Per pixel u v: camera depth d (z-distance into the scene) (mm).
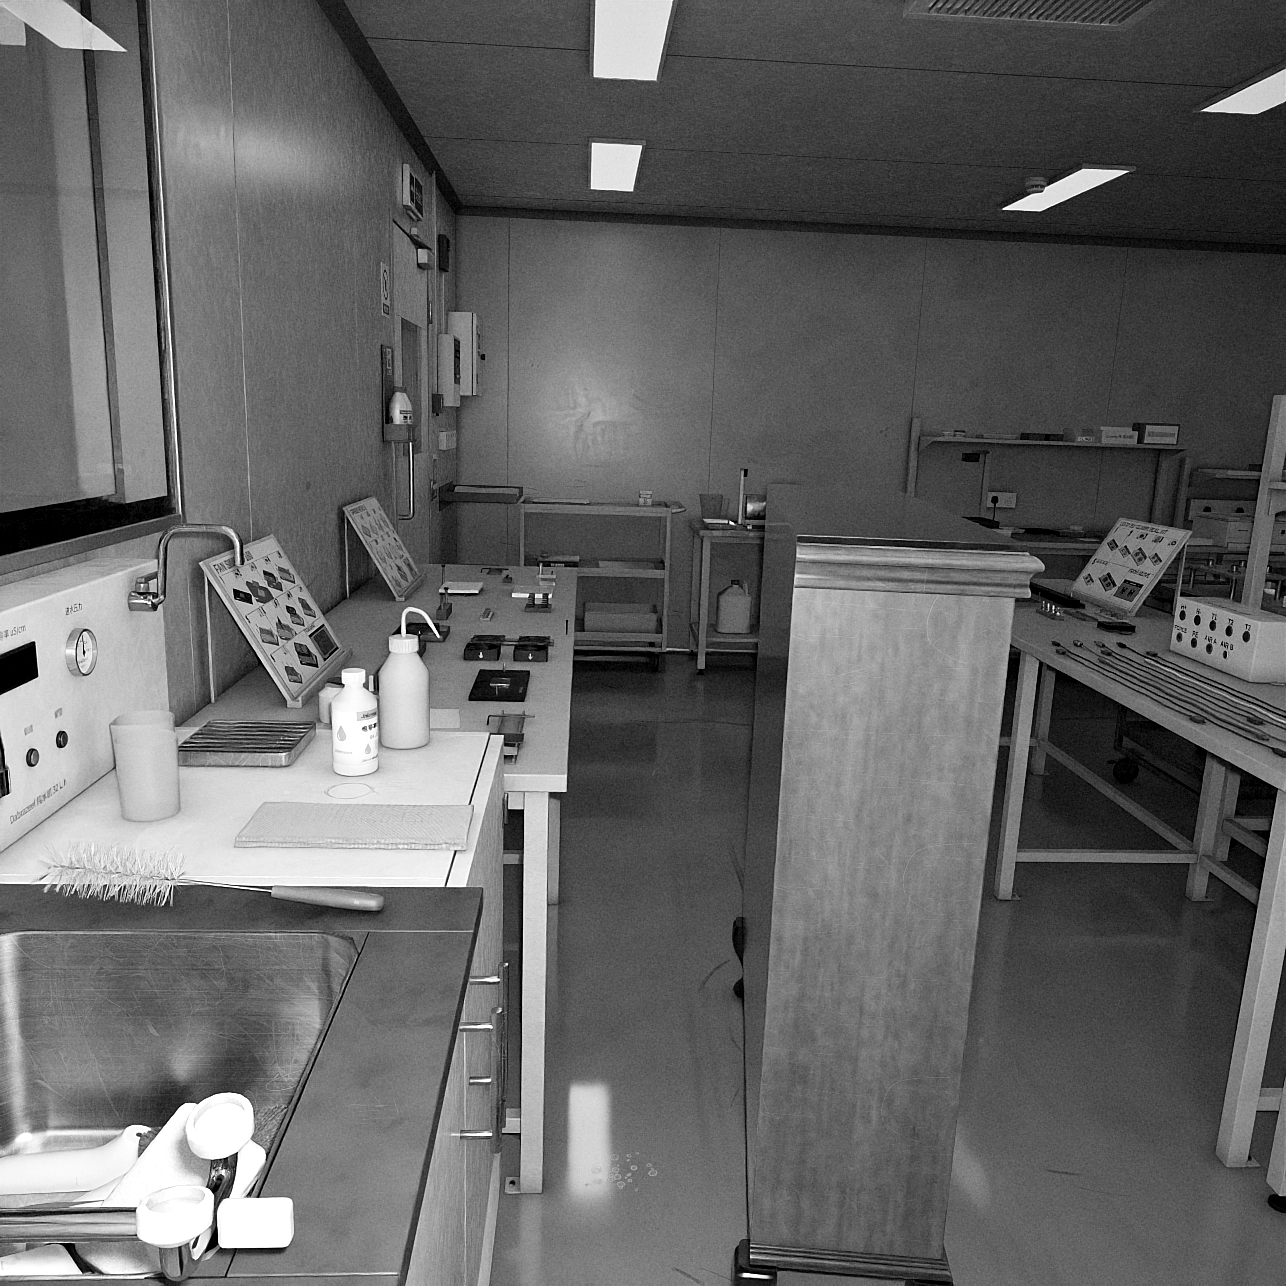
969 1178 1990
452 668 2406
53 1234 532
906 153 4298
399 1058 822
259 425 2374
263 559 2285
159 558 1467
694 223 5841
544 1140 2052
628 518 6175
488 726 1972
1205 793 3154
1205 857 3161
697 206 5518
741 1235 1830
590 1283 1718
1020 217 5505
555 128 4111
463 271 5829
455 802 1362
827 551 1282
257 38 2300
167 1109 1042
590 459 6089
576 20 2977
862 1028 1434
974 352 6082
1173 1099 2248
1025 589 1280
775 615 1713
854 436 6147
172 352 1859
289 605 2292
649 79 3422
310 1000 1027
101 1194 919
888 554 1277
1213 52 3047
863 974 1417
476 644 2558
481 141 4350
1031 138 4011
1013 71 3270
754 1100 1602
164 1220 489
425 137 4318
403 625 1557
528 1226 1833
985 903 3146
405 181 4117
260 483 2391
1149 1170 2029
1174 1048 2436
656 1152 2029
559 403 6011
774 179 4843
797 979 1426
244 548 2214
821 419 6115
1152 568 3444
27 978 1004
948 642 1314
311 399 2820
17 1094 1021
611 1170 1977
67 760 1306
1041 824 3795
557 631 2857
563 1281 1720
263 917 1039
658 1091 2213
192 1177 863
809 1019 1437
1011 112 3692
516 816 3692
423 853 1202
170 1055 1030
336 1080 792
